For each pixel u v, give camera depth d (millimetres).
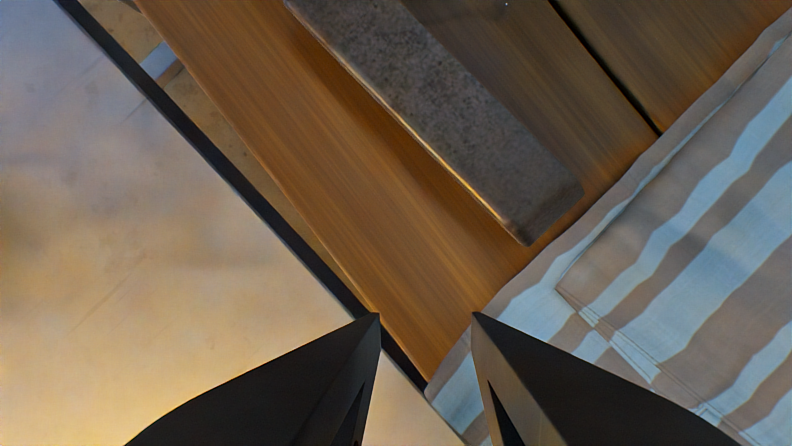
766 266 281
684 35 302
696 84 301
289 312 414
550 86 308
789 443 290
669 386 290
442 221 315
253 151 326
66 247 430
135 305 426
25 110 432
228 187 417
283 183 324
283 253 414
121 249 426
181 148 420
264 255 415
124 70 427
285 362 107
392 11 250
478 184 247
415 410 405
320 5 253
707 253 276
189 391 422
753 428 290
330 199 322
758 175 271
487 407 128
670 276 276
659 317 284
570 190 247
